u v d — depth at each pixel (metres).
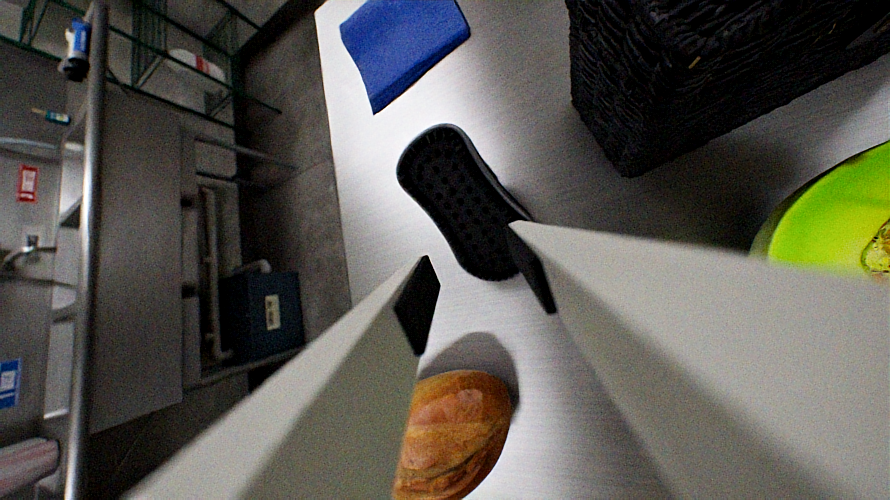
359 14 0.351
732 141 0.197
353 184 0.369
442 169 0.226
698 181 0.204
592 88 0.193
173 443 1.414
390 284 0.056
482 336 0.270
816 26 0.097
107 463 1.221
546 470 0.235
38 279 1.153
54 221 1.228
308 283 1.733
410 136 0.331
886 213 0.118
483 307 0.272
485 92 0.290
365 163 0.362
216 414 1.594
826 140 0.177
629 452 0.210
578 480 0.223
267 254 1.959
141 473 1.298
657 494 0.200
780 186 0.184
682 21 0.090
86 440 0.827
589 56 0.163
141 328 1.000
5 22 1.286
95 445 1.206
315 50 1.898
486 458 0.204
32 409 1.067
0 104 1.182
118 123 1.088
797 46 0.105
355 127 0.376
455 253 0.255
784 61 0.114
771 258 0.133
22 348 1.081
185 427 1.468
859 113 0.171
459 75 0.307
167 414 1.422
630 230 0.221
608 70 0.151
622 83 0.145
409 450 0.207
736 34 0.083
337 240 1.646
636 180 0.222
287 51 2.054
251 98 1.840
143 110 1.169
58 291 1.147
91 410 0.860
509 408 0.232
